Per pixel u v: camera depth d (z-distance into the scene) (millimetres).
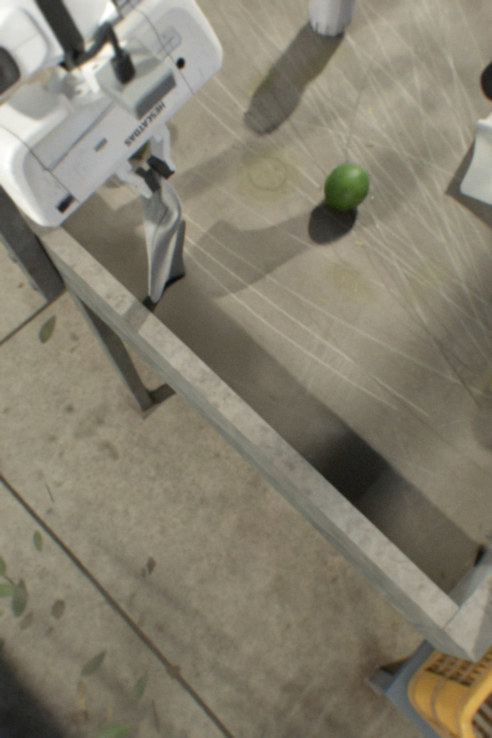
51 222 517
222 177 861
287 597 1374
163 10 493
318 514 687
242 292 810
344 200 809
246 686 1322
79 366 1525
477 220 845
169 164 571
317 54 923
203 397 700
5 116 485
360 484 738
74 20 431
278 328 796
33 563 1389
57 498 1431
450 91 906
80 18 433
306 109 895
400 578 641
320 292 811
